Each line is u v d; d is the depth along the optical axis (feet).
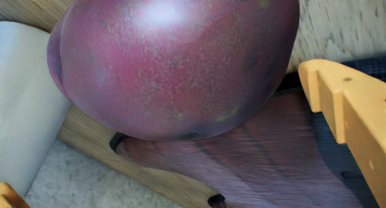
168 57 0.273
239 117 0.338
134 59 0.280
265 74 0.323
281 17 0.295
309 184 0.873
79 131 1.072
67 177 1.310
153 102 0.295
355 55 0.533
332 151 0.626
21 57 0.597
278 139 0.702
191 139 0.378
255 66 0.305
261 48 0.295
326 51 0.537
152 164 0.985
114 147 1.040
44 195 1.222
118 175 1.542
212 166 0.910
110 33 0.285
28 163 0.589
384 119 0.189
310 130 0.646
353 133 0.220
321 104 0.263
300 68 0.271
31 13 0.594
